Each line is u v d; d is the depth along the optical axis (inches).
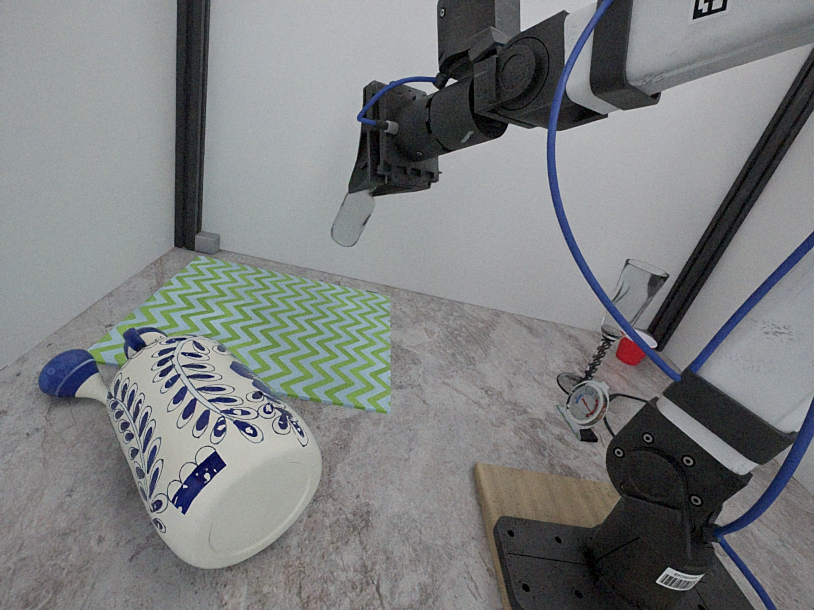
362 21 22.05
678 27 9.38
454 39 13.95
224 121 23.97
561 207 8.81
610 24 10.10
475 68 12.83
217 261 25.44
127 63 17.71
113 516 11.16
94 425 13.45
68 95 14.82
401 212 26.73
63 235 16.07
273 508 10.53
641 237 28.09
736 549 15.75
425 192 26.22
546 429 19.28
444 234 27.50
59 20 13.75
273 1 21.52
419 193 26.23
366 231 27.22
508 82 12.09
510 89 12.07
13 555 9.84
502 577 11.97
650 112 24.58
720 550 15.50
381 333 22.84
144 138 20.19
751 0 8.42
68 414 13.57
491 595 11.87
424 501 14.09
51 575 9.68
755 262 25.29
